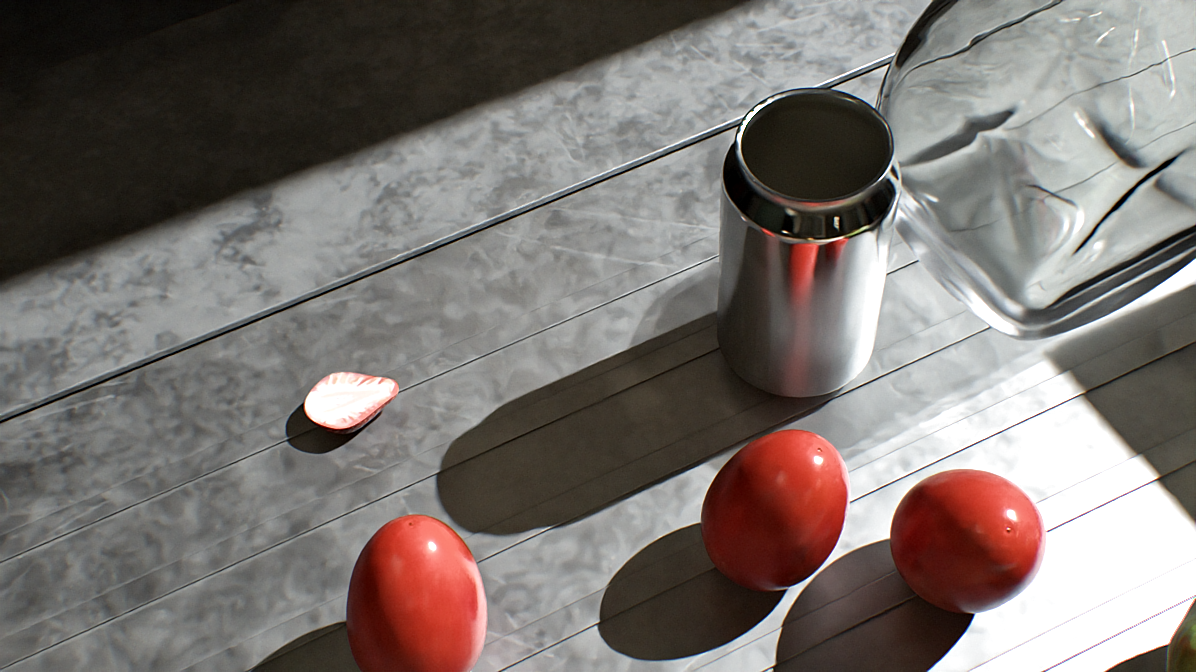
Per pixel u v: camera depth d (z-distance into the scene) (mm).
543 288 655
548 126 708
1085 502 576
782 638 549
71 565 586
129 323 650
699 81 720
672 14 750
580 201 685
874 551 569
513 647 553
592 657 550
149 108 729
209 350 645
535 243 671
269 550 584
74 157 712
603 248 667
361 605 511
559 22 751
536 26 750
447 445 607
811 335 567
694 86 718
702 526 548
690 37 739
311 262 665
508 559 576
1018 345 623
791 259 532
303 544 585
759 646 548
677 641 552
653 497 589
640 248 666
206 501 600
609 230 673
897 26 734
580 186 686
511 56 738
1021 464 589
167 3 783
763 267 543
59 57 762
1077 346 621
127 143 716
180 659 559
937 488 522
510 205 679
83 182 702
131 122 724
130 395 633
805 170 589
